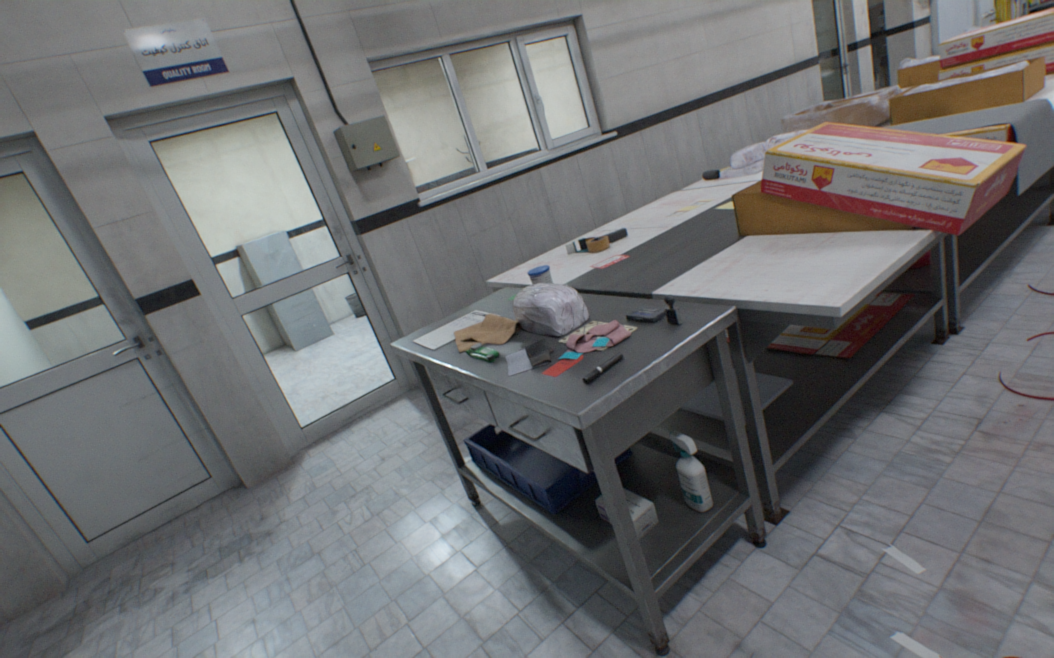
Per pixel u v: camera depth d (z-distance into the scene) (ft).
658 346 4.507
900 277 8.899
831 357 7.318
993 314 8.353
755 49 18.204
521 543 6.861
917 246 4.853
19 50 8.221
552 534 5.797
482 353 5.497
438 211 12.366
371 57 11.190
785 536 5.719
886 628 4.542
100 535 9.822
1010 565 4.711
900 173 5.005
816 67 20.367
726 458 6.068
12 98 8.235
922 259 8.942
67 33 8.504
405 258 12.043
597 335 5.116
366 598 6.802
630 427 4.539
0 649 8.228
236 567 8.316
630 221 9.625
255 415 10.648
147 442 10.096
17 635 8.437
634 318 5.145
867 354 7.119
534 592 6.061
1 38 8.098
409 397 12.553
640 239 8.155
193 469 10.571
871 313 8.058
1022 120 5.642
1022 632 4.204
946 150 5.313
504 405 5.127
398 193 11.793
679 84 16.333
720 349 4.877
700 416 6.981
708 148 17.396
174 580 8.510
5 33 8.116
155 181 9.705
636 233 8.607
